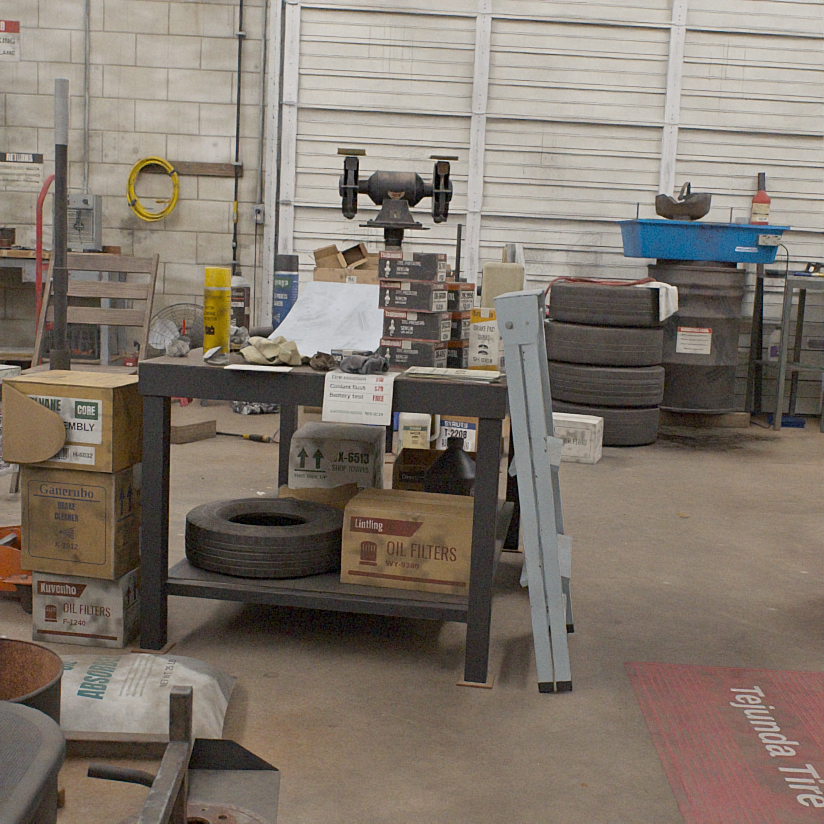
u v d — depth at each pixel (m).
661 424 6.830
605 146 7.347
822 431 6.811
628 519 4.272
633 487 4.886
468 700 2.461
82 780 2.012
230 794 1.983
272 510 2.973
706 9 7.251
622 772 2.146
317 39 7.161
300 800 1.979
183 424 5.443
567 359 5.942
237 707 2.365
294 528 2.714
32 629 2.692
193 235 7.332
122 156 7.242
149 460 2.596
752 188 7.423
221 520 2.752
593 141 7.339
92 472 2.601
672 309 5.942
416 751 2.197
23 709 1.212
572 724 2.359
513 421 2.455
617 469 5.293
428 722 2.336
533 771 2.134
